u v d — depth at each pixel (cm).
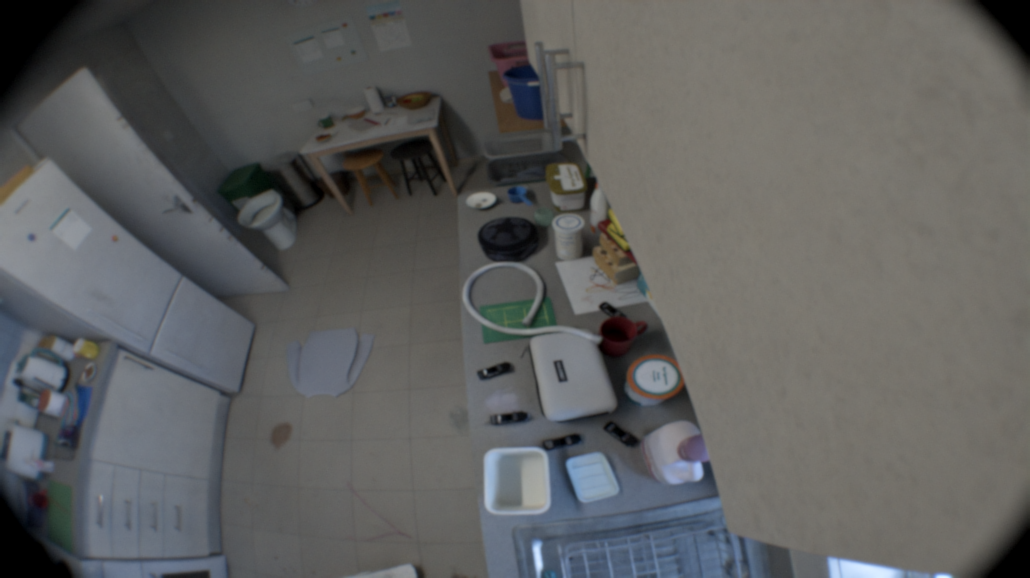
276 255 255.9
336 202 288.8
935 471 6.7
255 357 199.8
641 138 29.0
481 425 81.2
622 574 51.8
